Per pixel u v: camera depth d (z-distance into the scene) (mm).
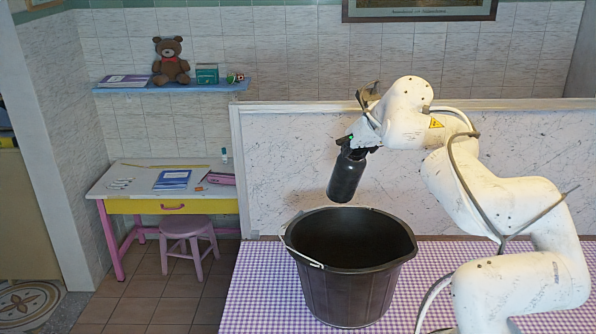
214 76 2416
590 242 1710
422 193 1690
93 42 2490
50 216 2407
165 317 2449
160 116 2677
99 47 2503
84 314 2478
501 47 2446
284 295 1488
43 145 2218
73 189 2410
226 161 2704
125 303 2548
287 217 1751
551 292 620
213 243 2798
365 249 1496
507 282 613
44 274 2633
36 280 2734
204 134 2724
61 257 2531
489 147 1599
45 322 2432
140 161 2753
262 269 1605
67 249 2504
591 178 1646
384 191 1689
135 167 2682
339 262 1527
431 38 2434
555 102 1489
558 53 2453
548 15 2368
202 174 2588
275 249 1706
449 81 2538
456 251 1677
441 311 1413
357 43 2456
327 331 1349
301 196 1707
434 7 2359
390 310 1420
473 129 829
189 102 2633
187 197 2391
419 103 892
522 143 1590
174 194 2392
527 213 650
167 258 2899
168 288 2651
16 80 2072
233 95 2606
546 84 2532
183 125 2699
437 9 2363
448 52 2466
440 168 729
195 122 2689
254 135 1598
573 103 1489
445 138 879
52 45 2230
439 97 2583
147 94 2618
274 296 1484
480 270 624
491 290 607
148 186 2474
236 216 2983
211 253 2939
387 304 1348
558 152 1602
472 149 791
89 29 2458
